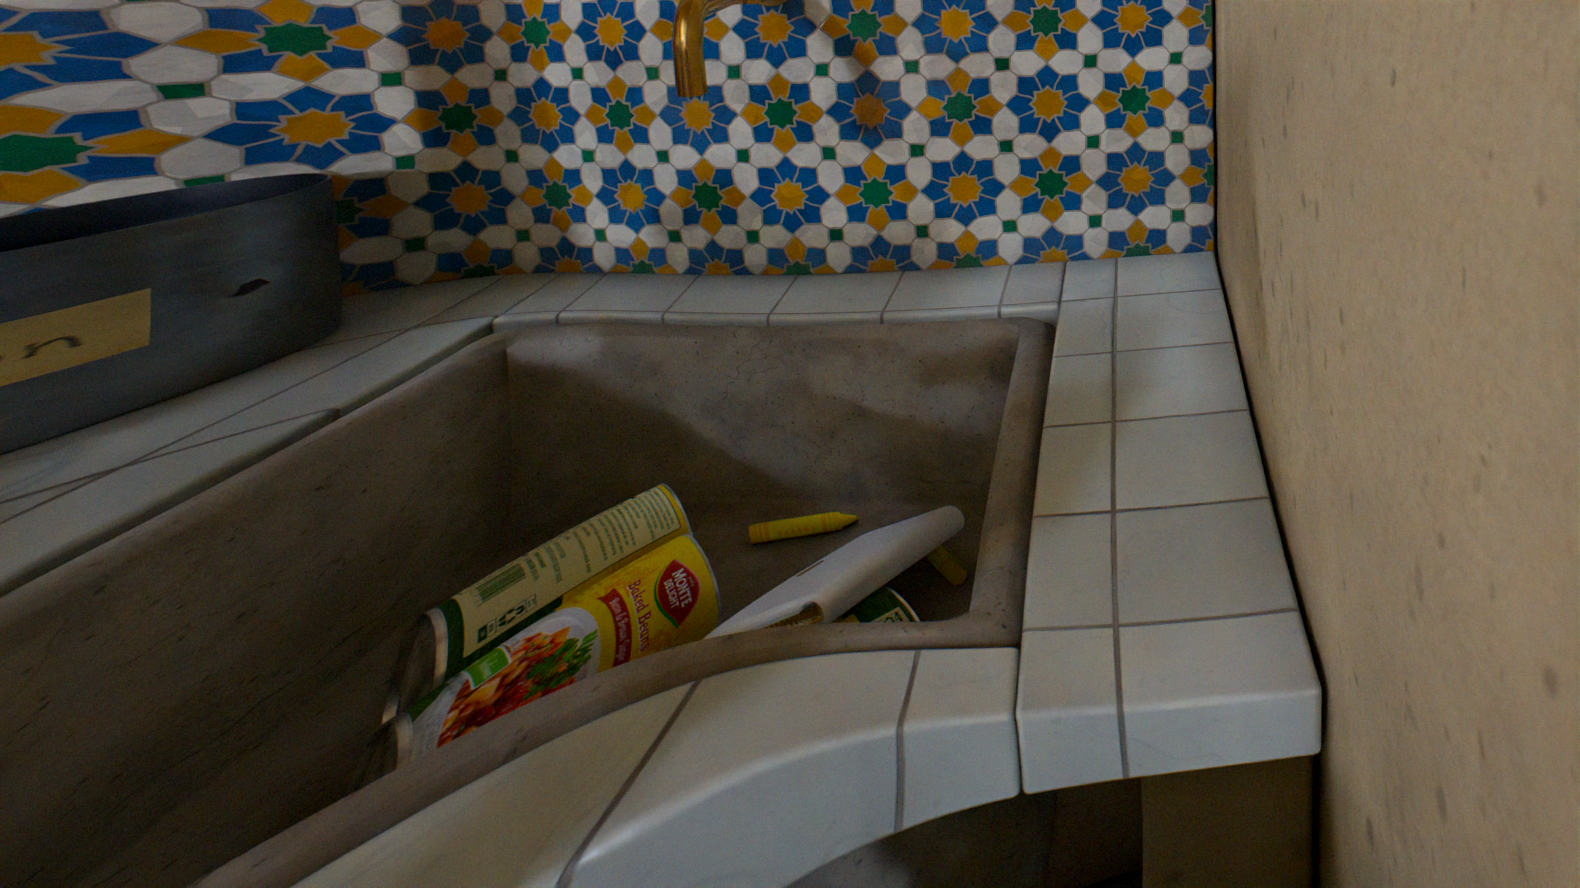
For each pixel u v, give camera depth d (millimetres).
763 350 766
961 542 761
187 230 696
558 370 735
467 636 593
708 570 614
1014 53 894
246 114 787
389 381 683
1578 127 177
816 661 422
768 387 771
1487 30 220
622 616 580
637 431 754
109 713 602
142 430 684
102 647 589
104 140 781
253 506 609
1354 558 373
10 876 606
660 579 598
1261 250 629
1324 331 423
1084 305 838
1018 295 857
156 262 694
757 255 876
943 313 822
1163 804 442
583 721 419
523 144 820
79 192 785
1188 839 448
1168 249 947
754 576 689
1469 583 239
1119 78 915
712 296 825
